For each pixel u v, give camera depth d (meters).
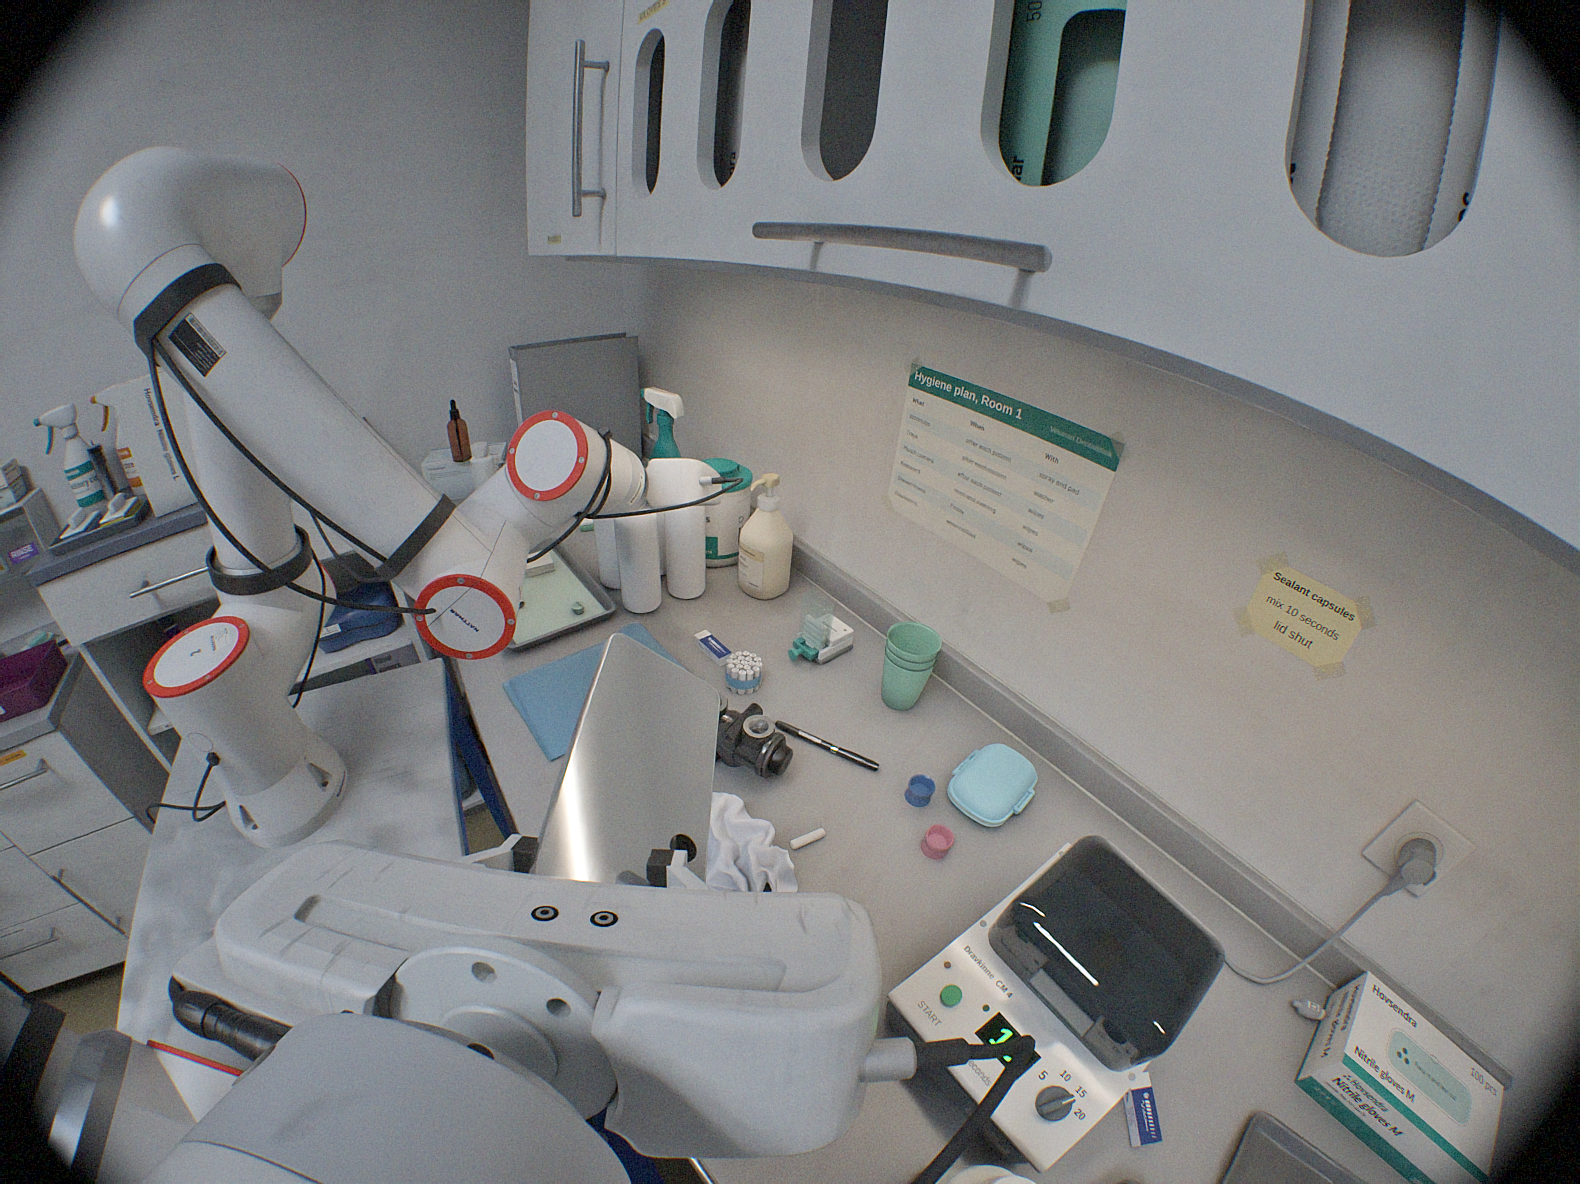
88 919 0.620
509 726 0.650
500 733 0.639
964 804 0.591
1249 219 0.142
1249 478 0.408
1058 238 0.205
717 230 0.393
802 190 0.311
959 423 0.655
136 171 0.164
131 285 0.181
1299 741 0.417
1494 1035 0.223
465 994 0.102
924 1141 0.320
